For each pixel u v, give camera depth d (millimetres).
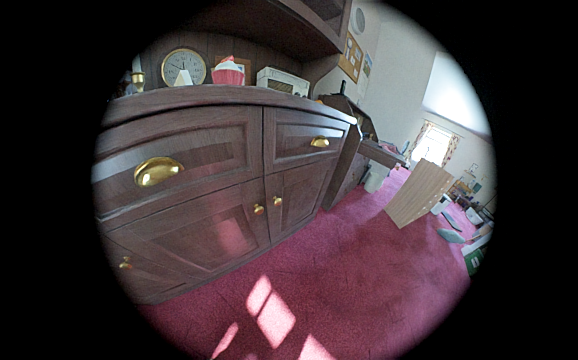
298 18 140
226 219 281
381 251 695
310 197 591
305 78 491
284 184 372
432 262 510
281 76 342
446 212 1185
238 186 252
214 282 418
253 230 405
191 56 144
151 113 69
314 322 330
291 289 480
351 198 1266
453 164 1815
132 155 70
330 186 915
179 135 118
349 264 622
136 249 99
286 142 277
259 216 379
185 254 224
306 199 570
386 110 1029
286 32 208
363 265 610
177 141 119
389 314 299
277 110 207
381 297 403
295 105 204
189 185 167
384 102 1001
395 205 989
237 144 199
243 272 515
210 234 263
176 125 104
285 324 316
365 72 848
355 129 590
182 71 99
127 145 58
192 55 144
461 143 1389
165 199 136
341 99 574
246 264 560
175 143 118
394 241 770
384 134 1181
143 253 115
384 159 526
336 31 233
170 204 148
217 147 172
